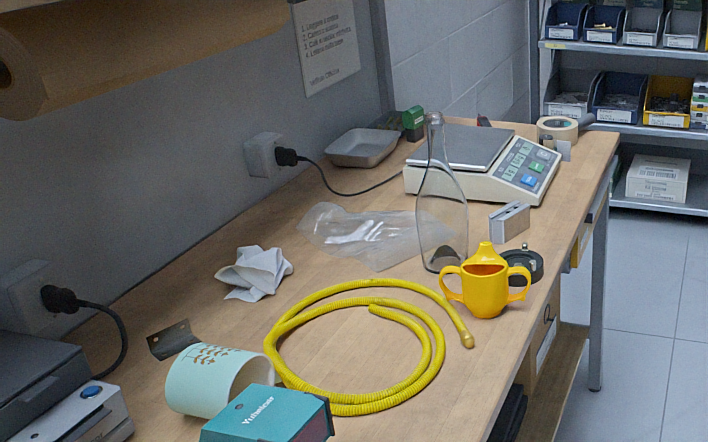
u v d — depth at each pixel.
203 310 1.113
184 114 1.236
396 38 2.074
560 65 3.526
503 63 3.131
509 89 3.265
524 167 1.543
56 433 0.766
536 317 1.130
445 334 1.075
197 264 1.236
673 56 2.941
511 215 1.330
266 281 1.136
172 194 1.229
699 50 2.957
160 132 1.186
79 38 0.860
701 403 2.238
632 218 3.396
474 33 2.722
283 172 1.544
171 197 1.227
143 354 1.012
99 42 0.884
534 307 1.147
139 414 0.904
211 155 1.314
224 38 1.100
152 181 1.181
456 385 0.971
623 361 2.416
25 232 0.969
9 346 0.817
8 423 0.749
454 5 2.490
